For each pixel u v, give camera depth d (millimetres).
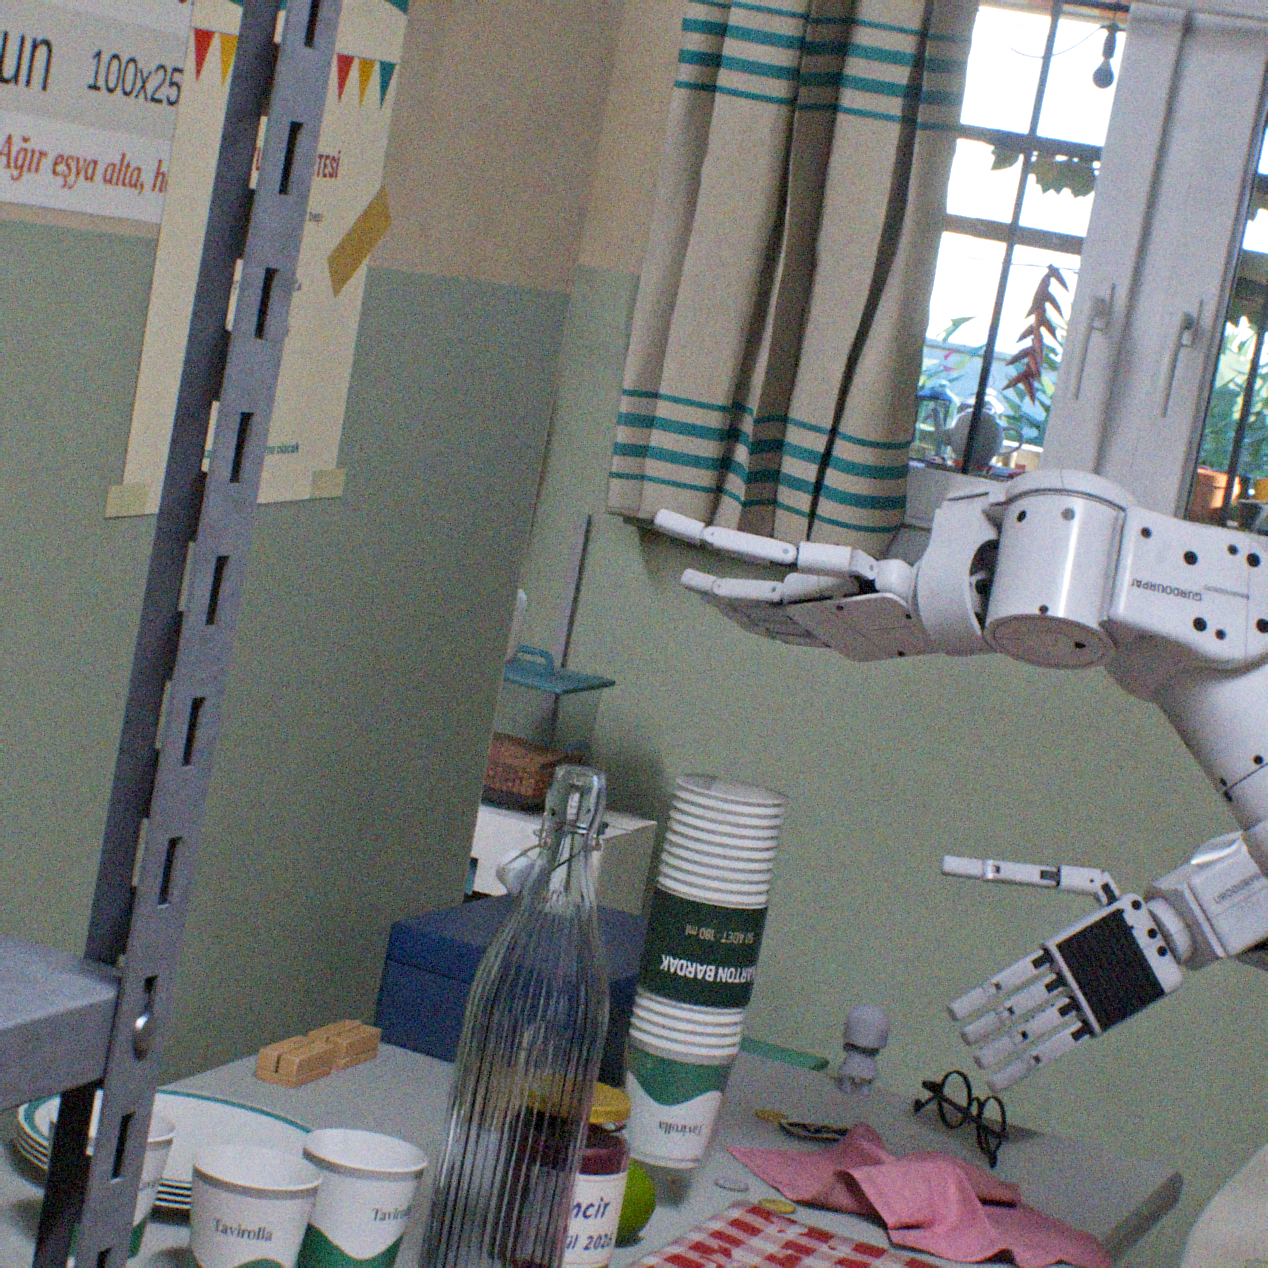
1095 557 1934
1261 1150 4110
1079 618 1918
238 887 2391
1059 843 4392
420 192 2422
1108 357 4350
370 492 2452
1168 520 1935
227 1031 2425
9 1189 1990
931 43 4236
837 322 4347
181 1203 1970
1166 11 4302
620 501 4478
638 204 4561
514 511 2709
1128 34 4325
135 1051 1179
